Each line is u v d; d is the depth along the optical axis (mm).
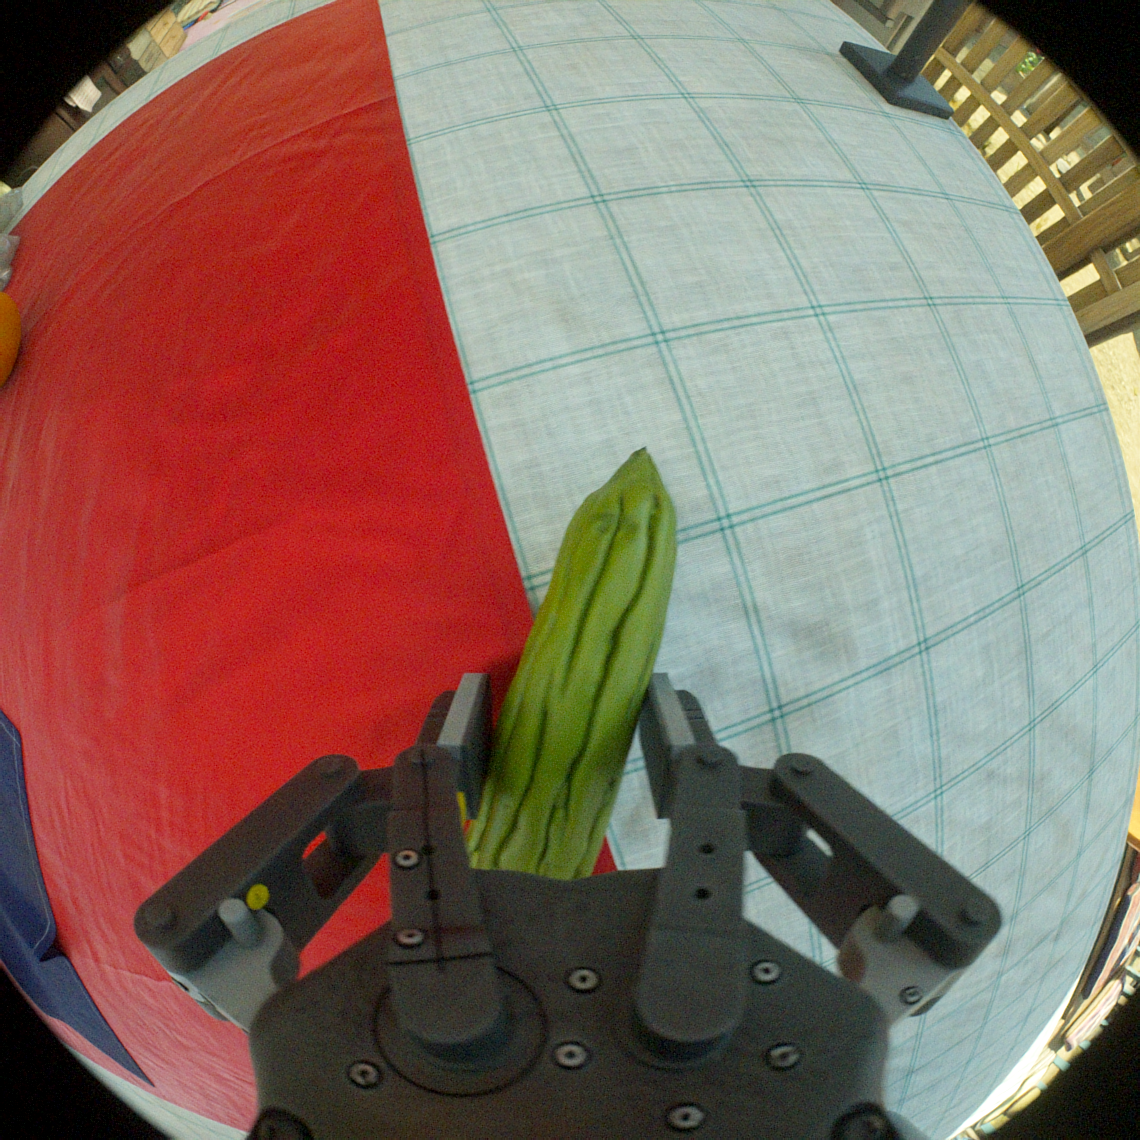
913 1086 157
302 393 151
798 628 156
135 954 143
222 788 148
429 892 59
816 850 90
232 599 149
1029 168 821
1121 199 491
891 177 160
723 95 158
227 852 62
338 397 151
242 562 149
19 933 110
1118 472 164
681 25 159
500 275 154
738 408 156
